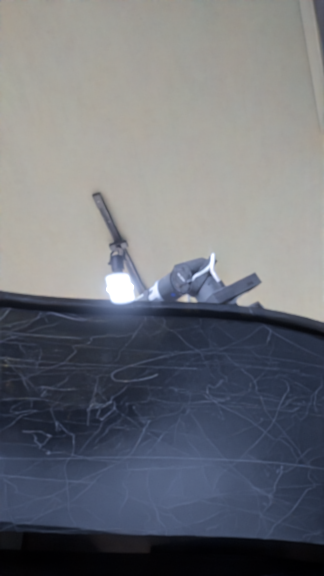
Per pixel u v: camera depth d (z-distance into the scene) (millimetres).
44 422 805
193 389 850
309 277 3512
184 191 3116
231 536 724
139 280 3493
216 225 3261
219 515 739
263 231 3289
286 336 936
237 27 2569
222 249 3371
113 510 736
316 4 2403
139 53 2641
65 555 880
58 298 931
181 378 861
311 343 943
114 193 3122
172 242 3336
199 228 3273
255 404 845
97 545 737
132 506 740
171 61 2665
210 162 3003
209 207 3182
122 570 851
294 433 828
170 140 2922
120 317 926
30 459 770
